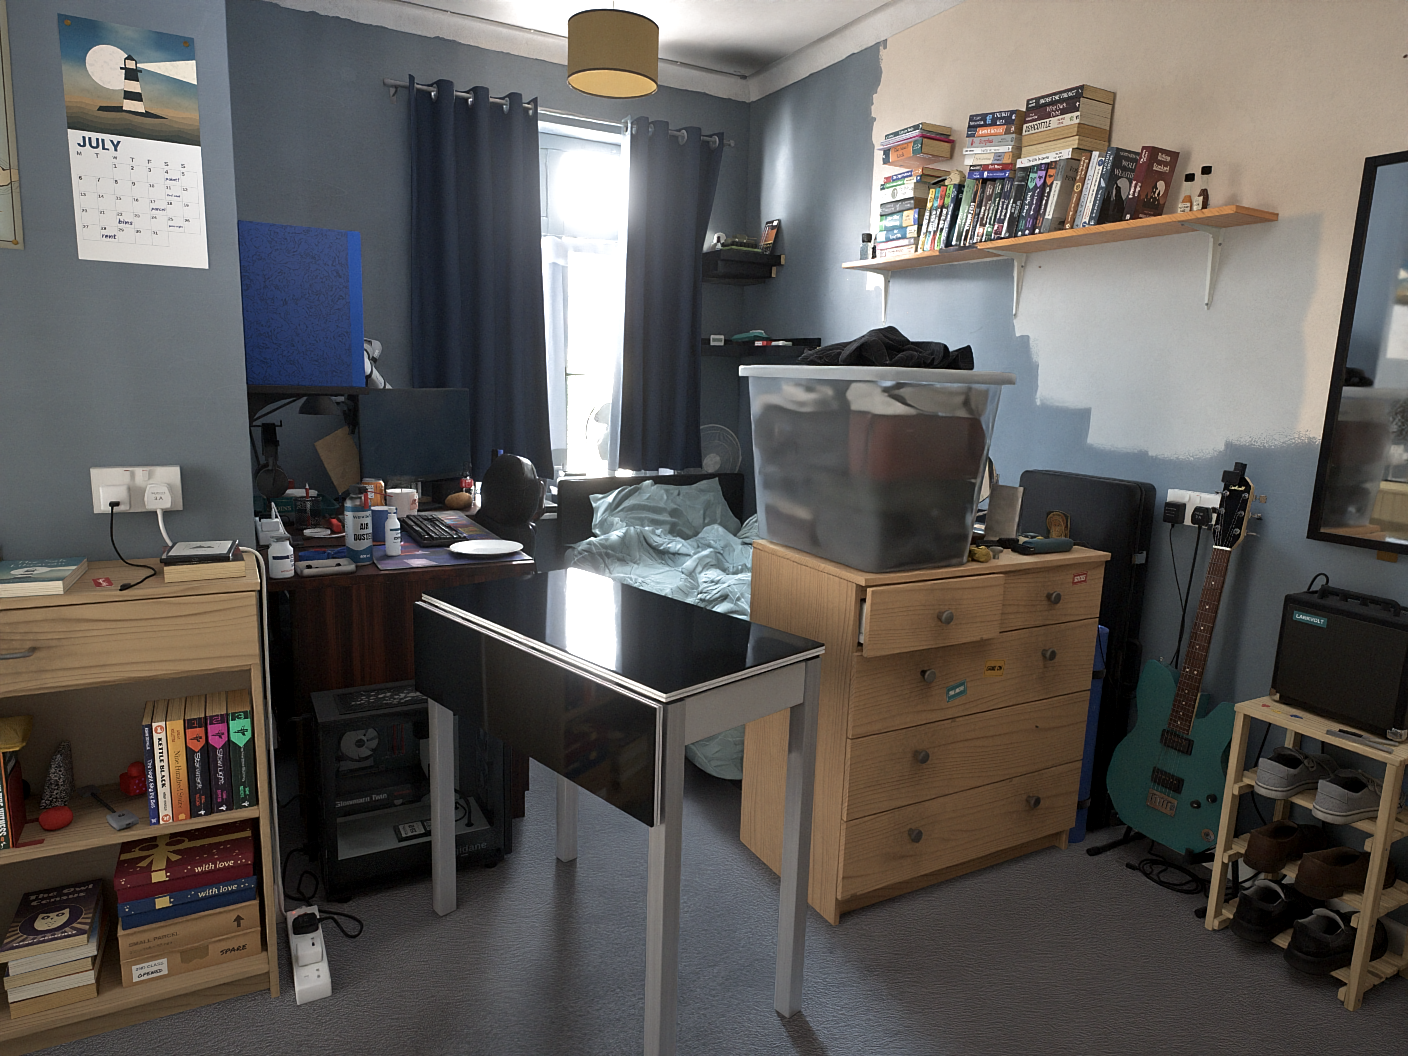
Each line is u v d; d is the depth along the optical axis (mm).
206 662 1595
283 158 3297
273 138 3271
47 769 1742
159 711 1670
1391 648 1806
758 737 2318
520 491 2753
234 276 1769
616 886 2197
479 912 2074
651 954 1485
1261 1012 1828
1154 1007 1832
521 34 3585
